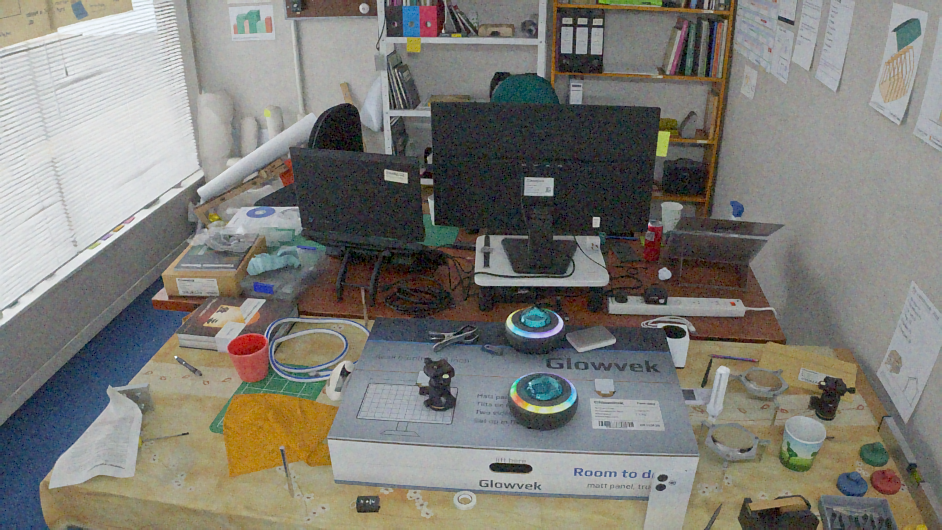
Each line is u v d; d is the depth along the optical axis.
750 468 1.408
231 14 3.937
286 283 2.173
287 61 4.034
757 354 1.801
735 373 1.725
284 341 1.882
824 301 2.108
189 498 1.333
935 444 1.363
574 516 1.305
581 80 3.570
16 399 2.689
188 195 4.125
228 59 4.073
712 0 3.341
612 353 1.587
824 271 2.123
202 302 2.061
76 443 1.467
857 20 1.881
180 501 1.324
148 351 3.130
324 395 1.662
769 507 1.218
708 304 1.967
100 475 1.381
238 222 2.621
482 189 1.966
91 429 1.514
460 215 2.011
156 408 1.602
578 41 3.484
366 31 3.891
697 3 3.522
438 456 1.325
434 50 3.894
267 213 2.699
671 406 1.403
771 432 1.511
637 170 1.909
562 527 1.280
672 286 2.139
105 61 3.122
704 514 1.296
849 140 1.953
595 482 1.323
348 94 4.055
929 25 1.455
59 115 2.833
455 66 3.921
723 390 1.504
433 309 2.022
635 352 1.589
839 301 1.986
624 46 3.739
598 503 1.335
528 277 1.954
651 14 3.637
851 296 1.899
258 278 2.205
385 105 3.716
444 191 1.998
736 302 1.975
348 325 1.955
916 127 1.520
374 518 1.301
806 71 2.337
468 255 2.352
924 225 1.489
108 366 3.010
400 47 3.889
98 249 3.242
